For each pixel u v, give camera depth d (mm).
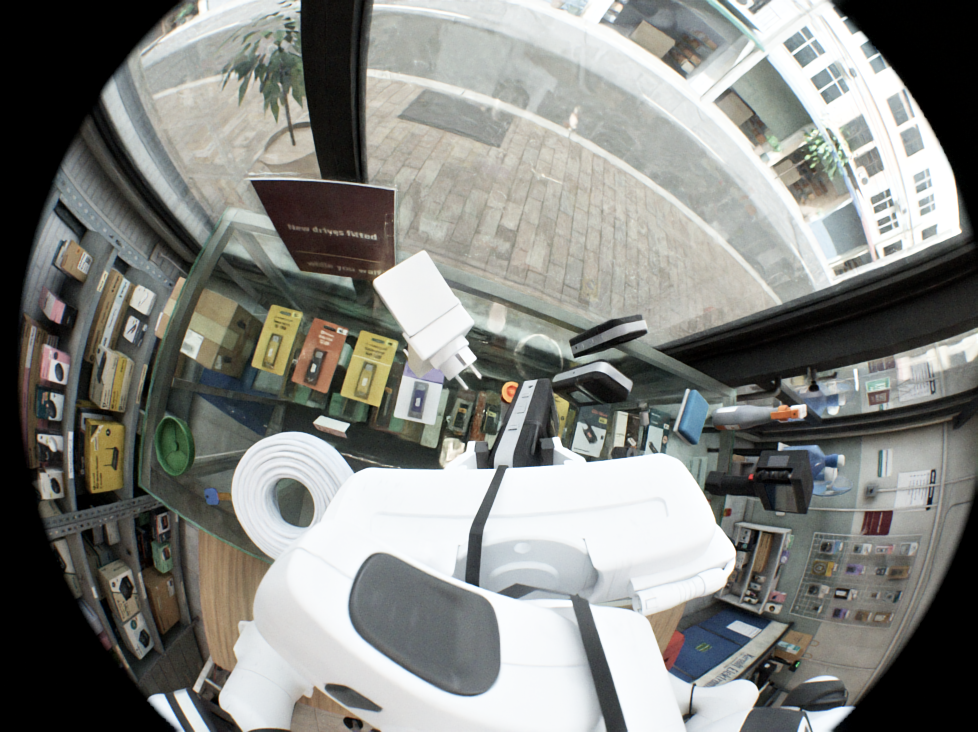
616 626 53
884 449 817
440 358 279
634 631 53
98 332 307
